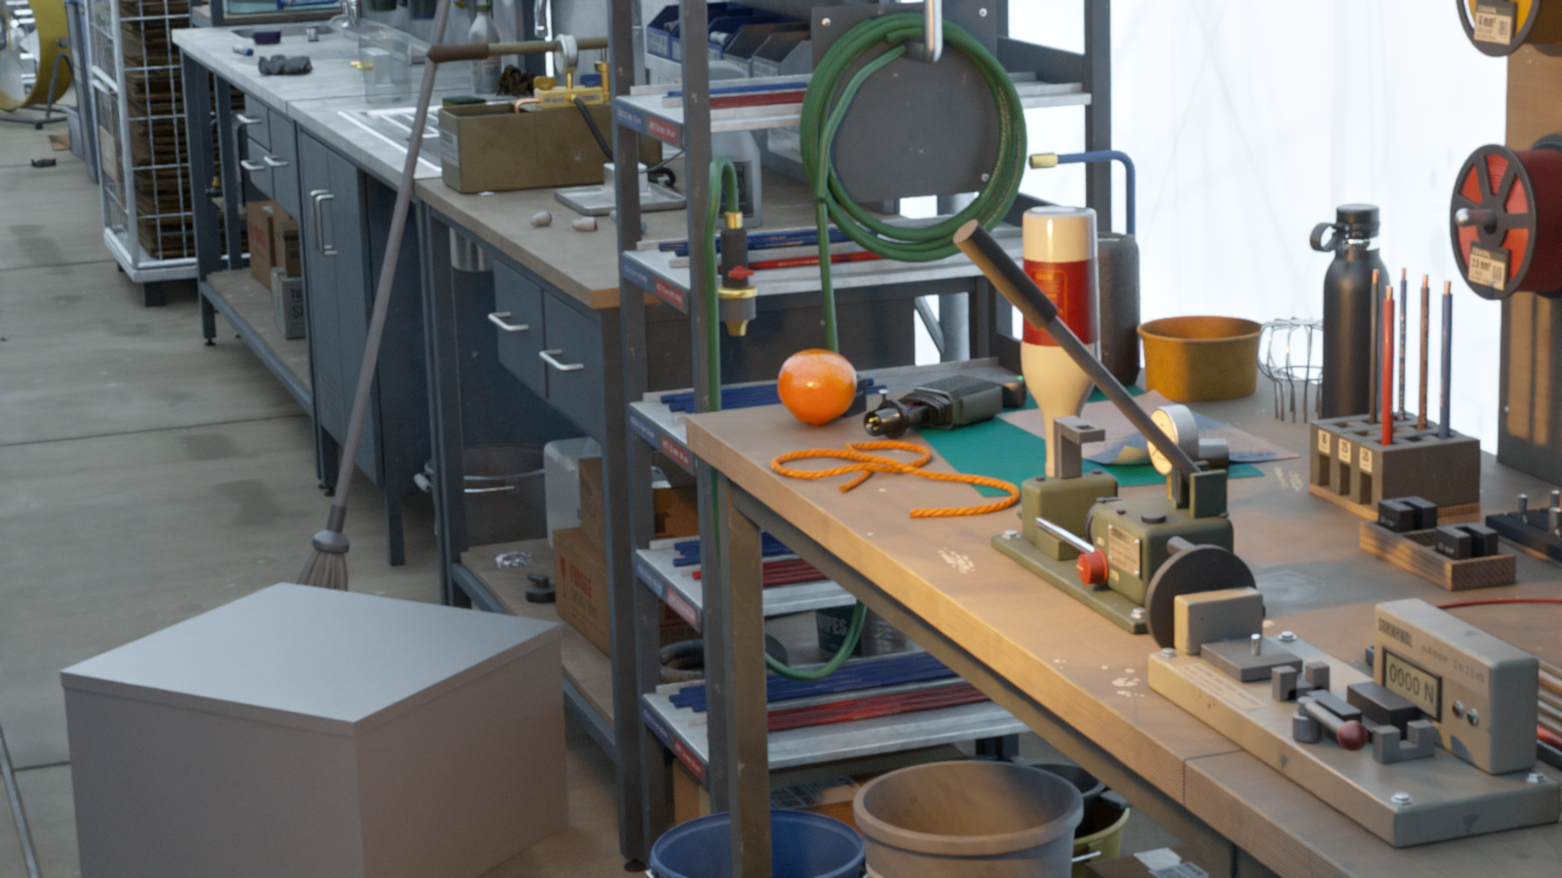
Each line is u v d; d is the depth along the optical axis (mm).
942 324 5480
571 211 4984
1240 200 4463
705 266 3782
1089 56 4030
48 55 13572
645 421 4196
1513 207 2914
